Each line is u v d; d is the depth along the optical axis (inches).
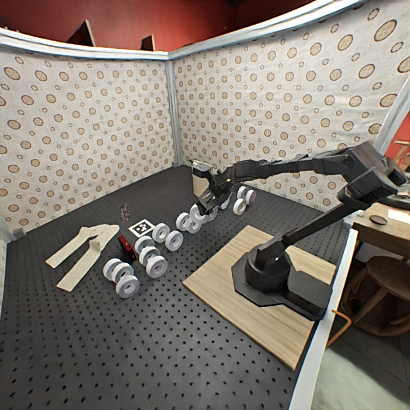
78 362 15.03
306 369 13.89
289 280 18.75
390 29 18.59
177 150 53.69
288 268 18.82
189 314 19.13
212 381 13.66
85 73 31.09
